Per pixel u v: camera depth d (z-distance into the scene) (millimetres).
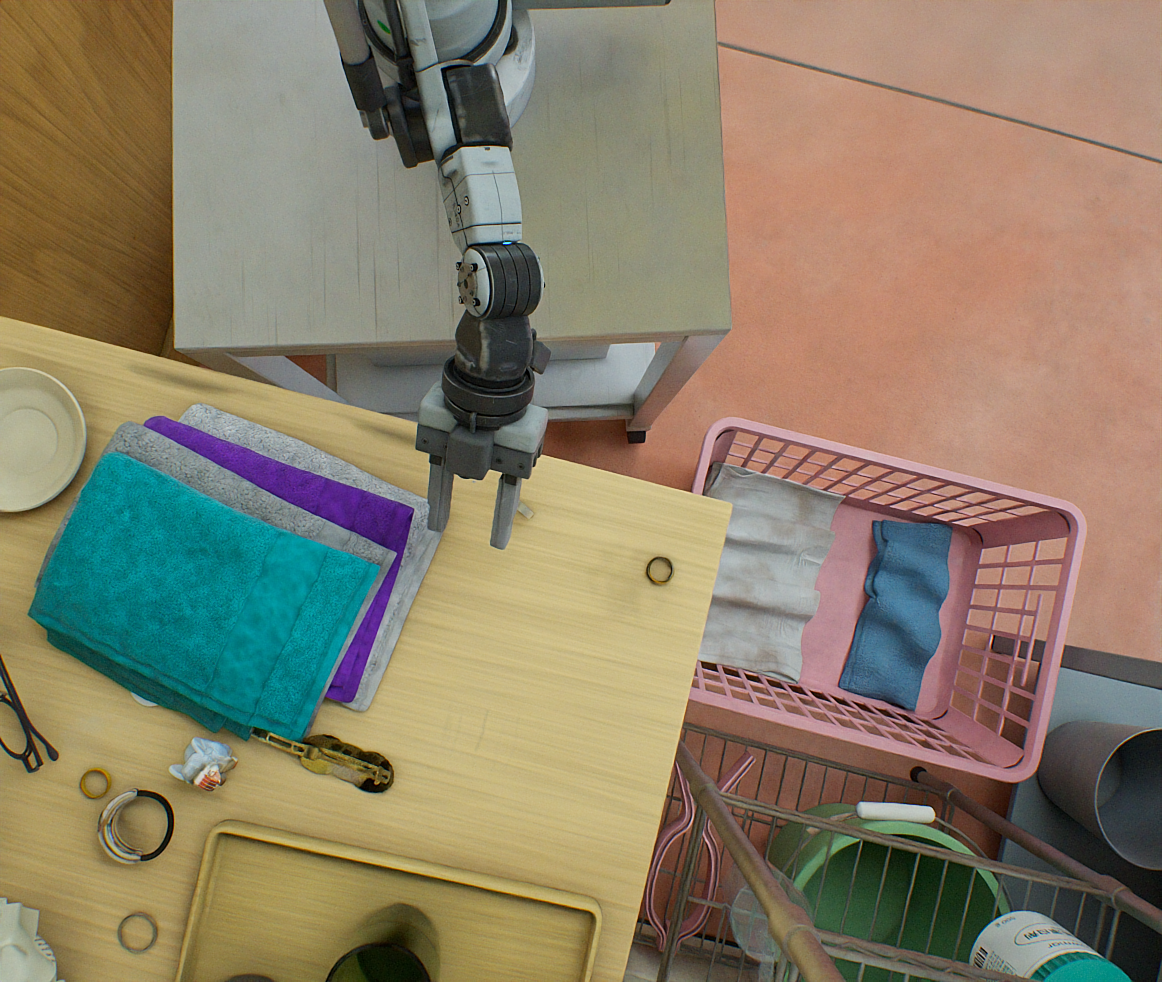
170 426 771
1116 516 1562
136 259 1280
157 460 744
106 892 770
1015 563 1417
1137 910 922
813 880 1364
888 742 1268
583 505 804
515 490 659
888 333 1579
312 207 814
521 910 772
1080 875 1030
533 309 596
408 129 584
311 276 809
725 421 1298
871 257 1588
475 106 579
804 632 1532
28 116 980
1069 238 1598
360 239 812
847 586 1539
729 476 1492
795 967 604
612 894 779
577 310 812
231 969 763
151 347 1385
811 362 1572
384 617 784
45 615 744
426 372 1334
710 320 814
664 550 803
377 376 1332
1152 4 1637
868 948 630
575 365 1339
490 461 637
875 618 1509
